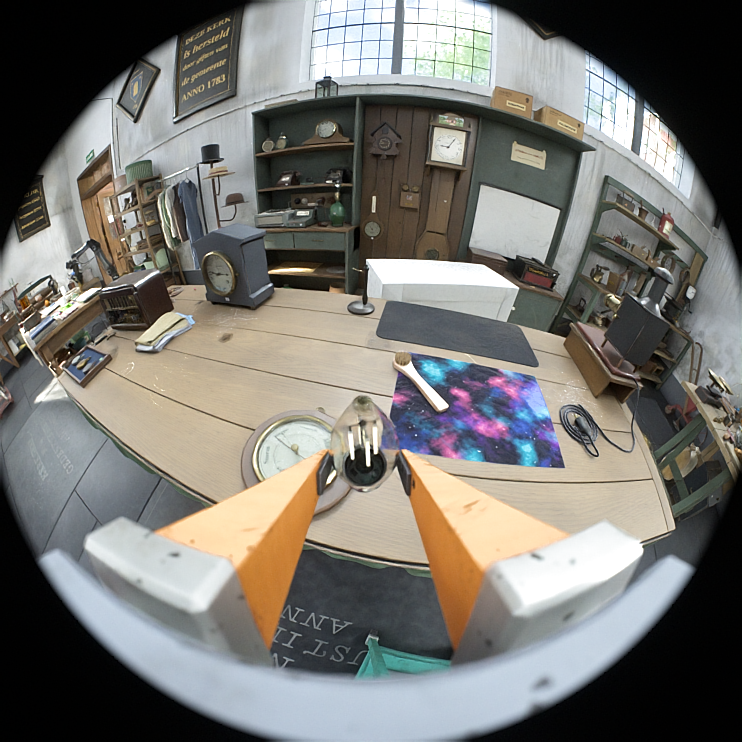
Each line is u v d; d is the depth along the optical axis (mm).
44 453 702
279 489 64
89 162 1247
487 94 919
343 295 832
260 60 847
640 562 511
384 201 1688
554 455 377
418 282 964
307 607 625
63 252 1960
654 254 1138
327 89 989
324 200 1762
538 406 475
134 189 1672
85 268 2647
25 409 859
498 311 1161
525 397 495
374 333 656
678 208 711
